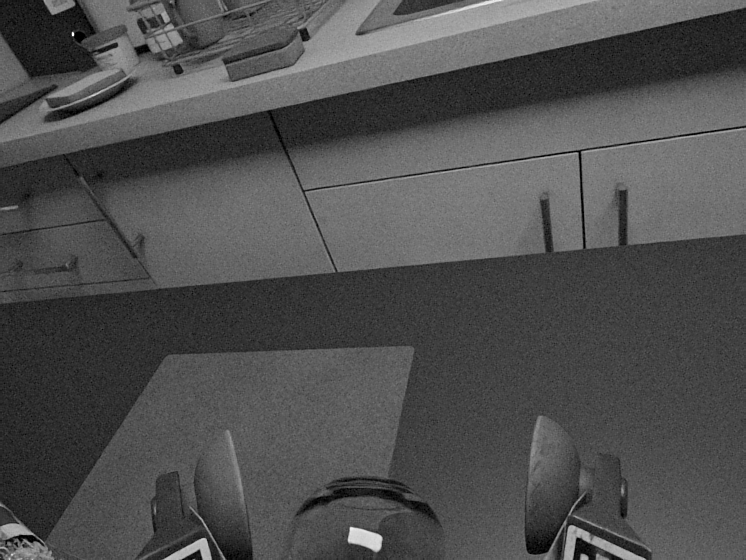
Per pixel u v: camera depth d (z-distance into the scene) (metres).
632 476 0.342
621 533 0.121
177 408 0.514
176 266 1.008
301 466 0.420
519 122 0.667
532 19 0.551
